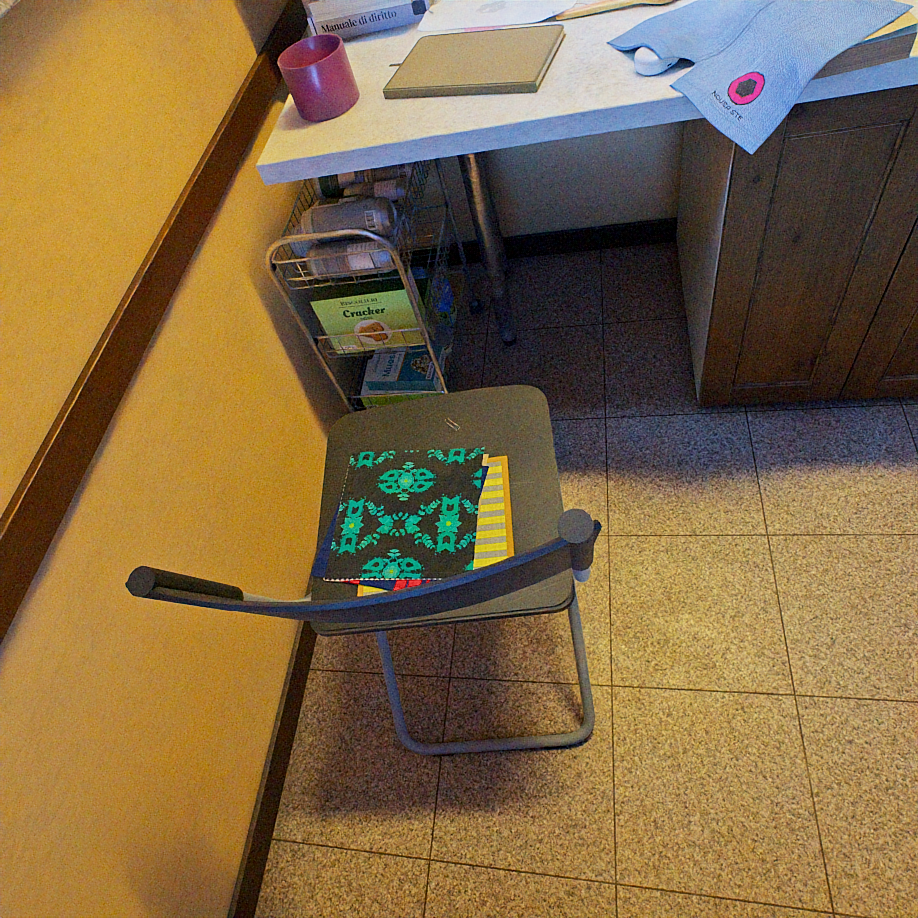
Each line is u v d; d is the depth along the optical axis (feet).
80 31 2.632
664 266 5.681
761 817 3.315
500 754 3.774
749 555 4.085
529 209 5.752
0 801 2.192
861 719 3.452
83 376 2.555
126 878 2.733
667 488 4.479
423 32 3.744
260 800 3.703
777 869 3.184
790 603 3.866
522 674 4.003
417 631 4.320
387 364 4.907
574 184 5.491
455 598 1.865
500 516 2.937
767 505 4.241
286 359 4.245
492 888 3.413
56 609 2.433
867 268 3.524
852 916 3.026
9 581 2.191
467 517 2.957
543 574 1.968
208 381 3.410
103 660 2.648
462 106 3.160
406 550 2.935
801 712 3.535
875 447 4.290
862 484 4.170
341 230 3.524
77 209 2.587
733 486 4.372
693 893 3.207
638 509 4.442
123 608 2.767
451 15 3.782
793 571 3.966
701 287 4.323
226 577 3.513
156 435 3.005
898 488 4.101
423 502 3.058
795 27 2.659
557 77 3.107
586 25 3.335
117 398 2.702
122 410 2.798
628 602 4.100
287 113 3.562
